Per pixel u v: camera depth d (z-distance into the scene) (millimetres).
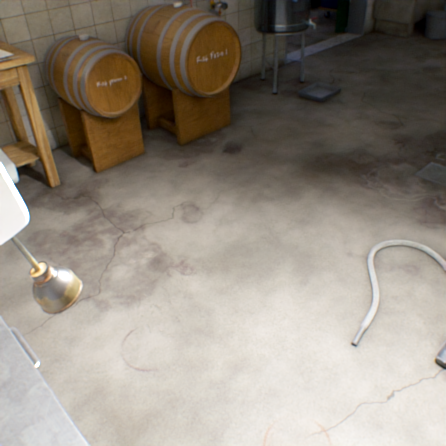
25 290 2155
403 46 4942
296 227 2453
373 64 4515
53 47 2861
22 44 2903
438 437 1508
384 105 3700
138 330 1930
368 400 1626
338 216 2516
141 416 1615
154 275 2199
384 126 3391
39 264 469
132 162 3117
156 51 2981
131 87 2850
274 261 2242
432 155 3012
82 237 2466
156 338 1891
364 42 5125
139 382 1726
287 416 1591
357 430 1540
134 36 3144
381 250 2272
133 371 1767
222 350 1828
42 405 710
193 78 2981
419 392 1642
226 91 3376
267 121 3552
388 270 2155
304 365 1755
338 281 2111
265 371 1741
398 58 4628
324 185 2776
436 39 5095
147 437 1552
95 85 2681
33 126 2656
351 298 2023
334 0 5856
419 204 2573
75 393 1701
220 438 1538
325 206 2598
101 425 1594
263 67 4219
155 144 3320
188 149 3234
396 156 3023
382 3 5182
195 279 2164
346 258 2236
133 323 1962
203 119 3333
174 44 2876
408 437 1513
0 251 2400
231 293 2080
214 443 1525
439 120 3432
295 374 1724
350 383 1683
